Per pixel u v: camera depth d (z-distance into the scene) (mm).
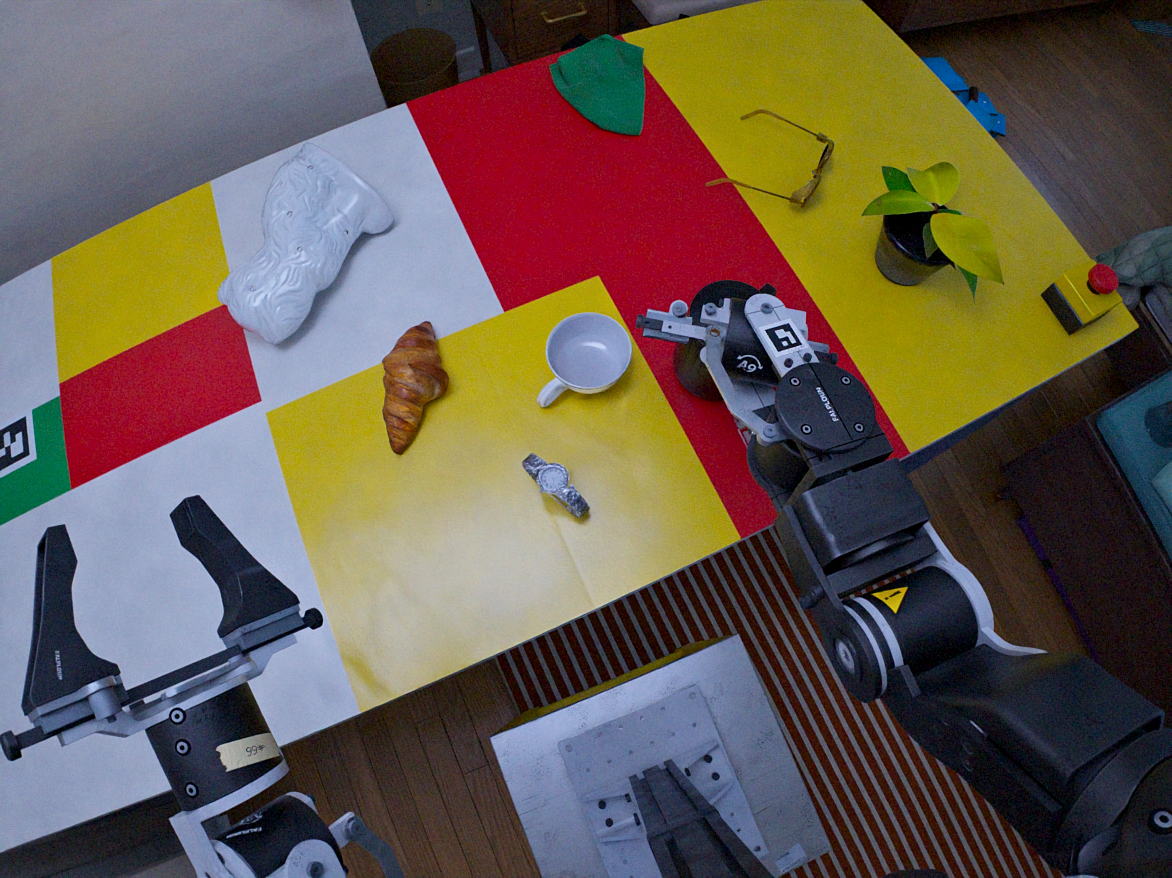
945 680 306
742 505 676
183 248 794
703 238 789
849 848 1158
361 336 745
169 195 944
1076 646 1284
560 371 716
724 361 429
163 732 266
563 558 659
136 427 709
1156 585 966
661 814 584
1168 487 887
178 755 265
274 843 270
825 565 355
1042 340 744
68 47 662
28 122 713
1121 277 1145
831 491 360
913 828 1166
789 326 408
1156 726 211
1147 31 2037
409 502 679
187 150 891
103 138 798
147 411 716
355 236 758
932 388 721
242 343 744
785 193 814
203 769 265
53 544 261
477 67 1830
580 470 690
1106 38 2005
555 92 876
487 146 842
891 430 704
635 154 835
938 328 748
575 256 780
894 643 324
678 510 675
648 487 683
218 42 768
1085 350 740
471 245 787
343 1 804
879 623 330
